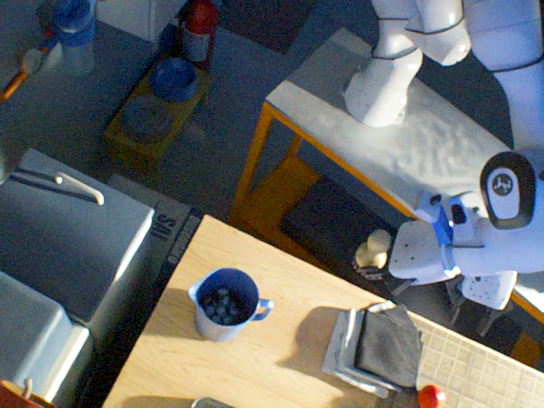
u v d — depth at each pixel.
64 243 1.124
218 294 1.145
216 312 1.092
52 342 0.942
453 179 1.392
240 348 1.124
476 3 0.725
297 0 2.849
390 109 1.372
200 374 1.085
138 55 2.106
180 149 2.319
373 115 1.385
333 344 1.150
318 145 1.392
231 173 2.315
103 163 2.222
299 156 2.417
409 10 1.108
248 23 2.705
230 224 2.053
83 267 1.111
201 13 2.163
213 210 2.226
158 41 2.246
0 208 1.128
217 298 1.141
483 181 0.753
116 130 2.083
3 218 1.120
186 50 2.346
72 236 1.134
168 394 1.055
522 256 0.727
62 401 1.123
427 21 1.061
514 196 0.716
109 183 2.014
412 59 1.228
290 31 2.734
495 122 2.753
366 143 1.386
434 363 1.187
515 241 0.731
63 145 1.825
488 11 0.712
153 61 2.309
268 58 2.633
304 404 1.097
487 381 1.190
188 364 1.089
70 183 1.152
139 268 1.333
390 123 1.427
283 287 1.201
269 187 2.067
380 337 1.164
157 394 1.051
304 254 1.975
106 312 1.187
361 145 1.380
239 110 2.464
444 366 1.188
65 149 1.857
